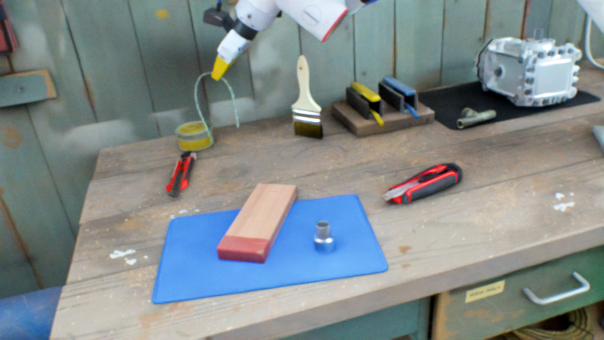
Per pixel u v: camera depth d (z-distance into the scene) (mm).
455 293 716
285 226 781
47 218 1234
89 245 784
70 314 639
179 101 1196
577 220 728
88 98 1132
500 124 1075
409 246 709
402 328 748
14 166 1152
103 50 1095
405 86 1107
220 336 596
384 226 760
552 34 1421
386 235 739
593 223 717
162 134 1221
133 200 907
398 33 1281
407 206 807
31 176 1174
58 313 642
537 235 704
